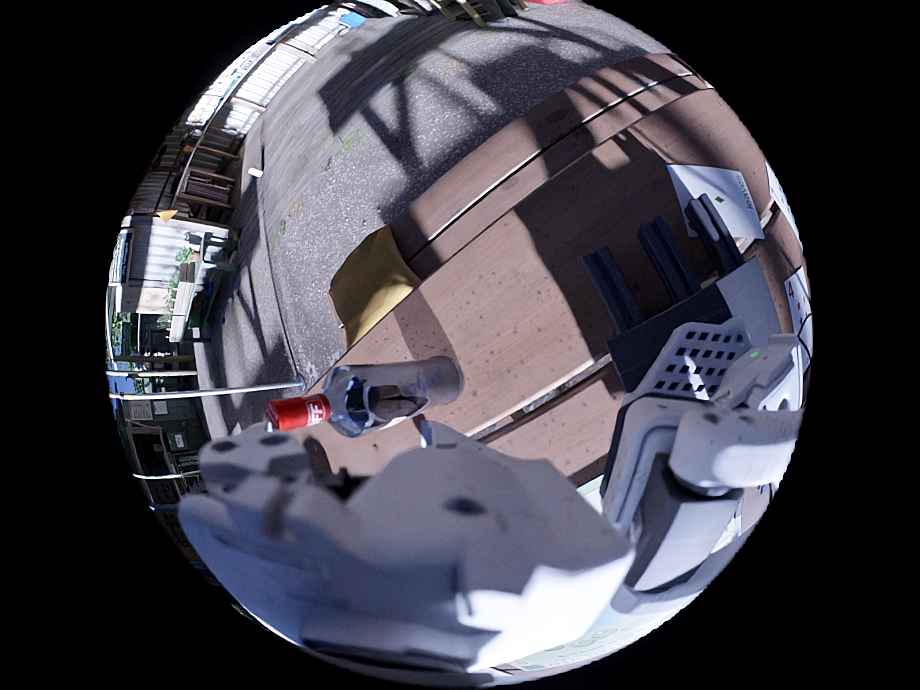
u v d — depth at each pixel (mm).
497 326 225
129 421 1466
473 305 234
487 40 1014
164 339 4324
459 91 1088
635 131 168
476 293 233
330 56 1858
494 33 993
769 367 67
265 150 2135
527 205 214
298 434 350
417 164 1177
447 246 590
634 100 391
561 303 203
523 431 213
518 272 218
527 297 214
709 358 117
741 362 99
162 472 2896
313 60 2020
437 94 1146
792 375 52
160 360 2442
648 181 168
